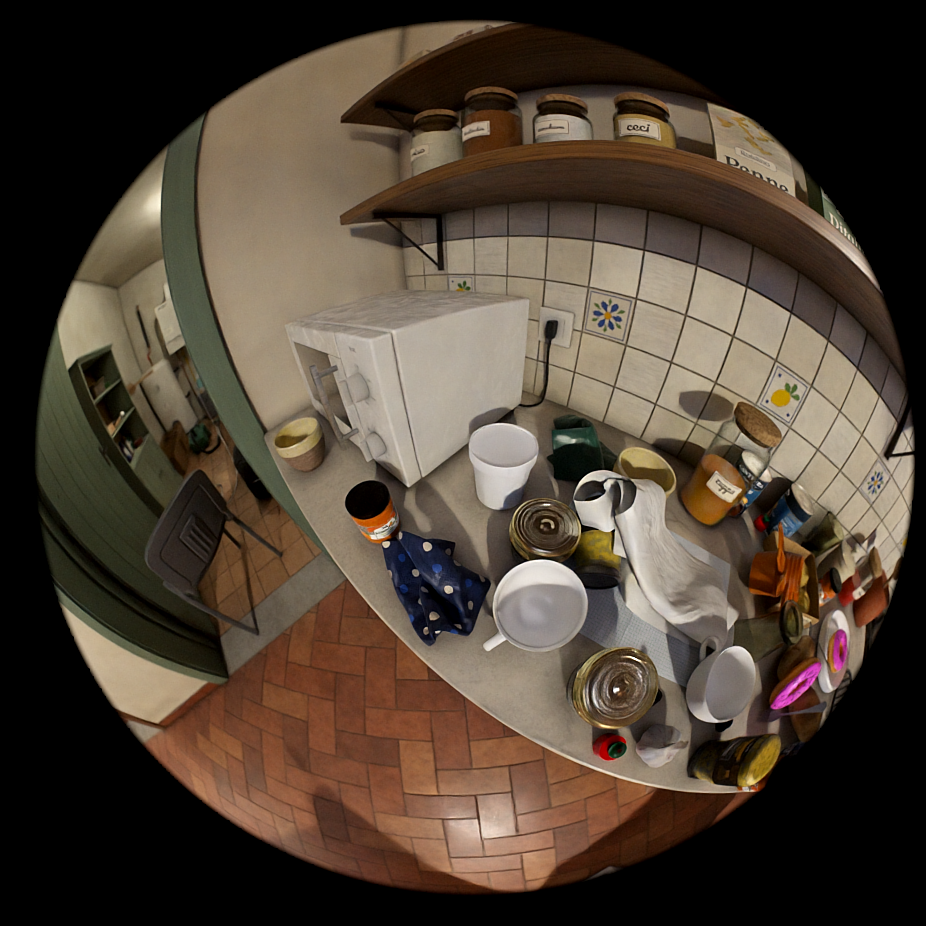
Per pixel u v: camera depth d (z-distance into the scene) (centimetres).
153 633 30.7
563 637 22.6
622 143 9.6
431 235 55.7
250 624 86.5
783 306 16.8
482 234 48.0
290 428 46.8
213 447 201.4
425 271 65.2
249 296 39.4
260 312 43.9
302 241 41.6
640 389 47.4
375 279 64.5
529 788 41.4
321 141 23.3
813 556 19.3
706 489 32.7
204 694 43.0
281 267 41.8
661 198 17.4
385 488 34.2
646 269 32.6
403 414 34.4
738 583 25.6
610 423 56.9
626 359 46.0
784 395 23.9
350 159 33.1
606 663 17.7
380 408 32.7
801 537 26.6
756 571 22.3
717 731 9.5
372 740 57.5
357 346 27.8
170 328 147.1
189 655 44.6
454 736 62.6
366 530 33.3
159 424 177.2
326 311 49.1
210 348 36.4
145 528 66.6
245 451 54.8
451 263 58.4
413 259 64.8
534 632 25.9
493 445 36.5
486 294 47.5
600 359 50.1
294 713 58.6
